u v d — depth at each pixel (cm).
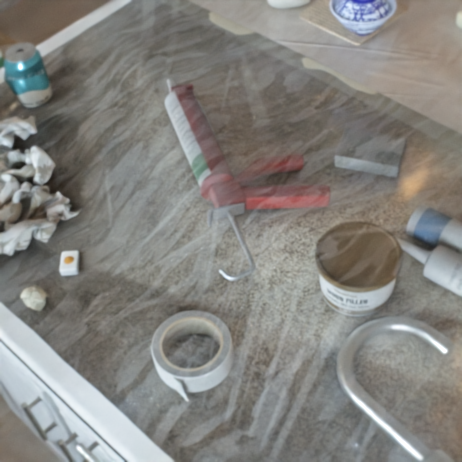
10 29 318.6
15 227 114.6
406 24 145.6
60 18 320.1
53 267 115.0
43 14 323.4
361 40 142.8
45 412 145.7
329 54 141.5
